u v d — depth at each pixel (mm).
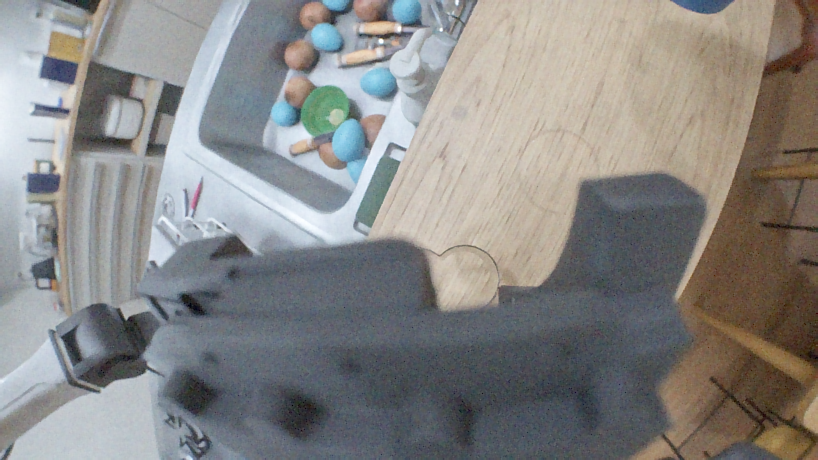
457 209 212
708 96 137
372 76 507
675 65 143
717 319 724
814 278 621
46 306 1051
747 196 755
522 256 200
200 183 499
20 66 638
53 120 917
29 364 145
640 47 151
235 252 54
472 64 195
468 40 193
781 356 406
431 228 220
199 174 507
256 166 507
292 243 444
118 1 743
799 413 268
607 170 174
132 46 930
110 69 1091
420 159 216
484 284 211
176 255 52
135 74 1253
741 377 796
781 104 622
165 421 661
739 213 779
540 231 195
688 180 153
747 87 121
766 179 669
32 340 844
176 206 545
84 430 732
